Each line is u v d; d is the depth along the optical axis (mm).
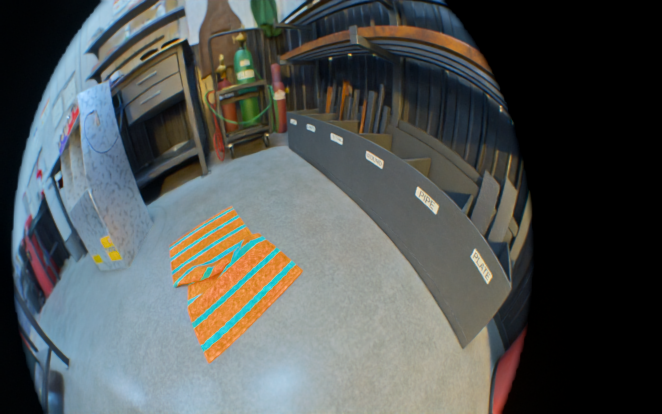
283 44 1190
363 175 598
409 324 346
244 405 310
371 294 433
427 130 430
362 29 284
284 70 1382
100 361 340
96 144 366
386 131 630
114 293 562
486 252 140
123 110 933
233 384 343
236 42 1043
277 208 750
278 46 1207
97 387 268
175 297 519
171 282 564
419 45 159
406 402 230
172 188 1187
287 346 389
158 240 754
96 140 359
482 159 174
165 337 427
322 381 324
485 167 170
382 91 547
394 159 418
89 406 198
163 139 1364
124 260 626
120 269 667
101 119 353
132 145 1197
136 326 451
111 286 595
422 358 276
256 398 319
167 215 904
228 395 326
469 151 237
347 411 268
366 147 527
